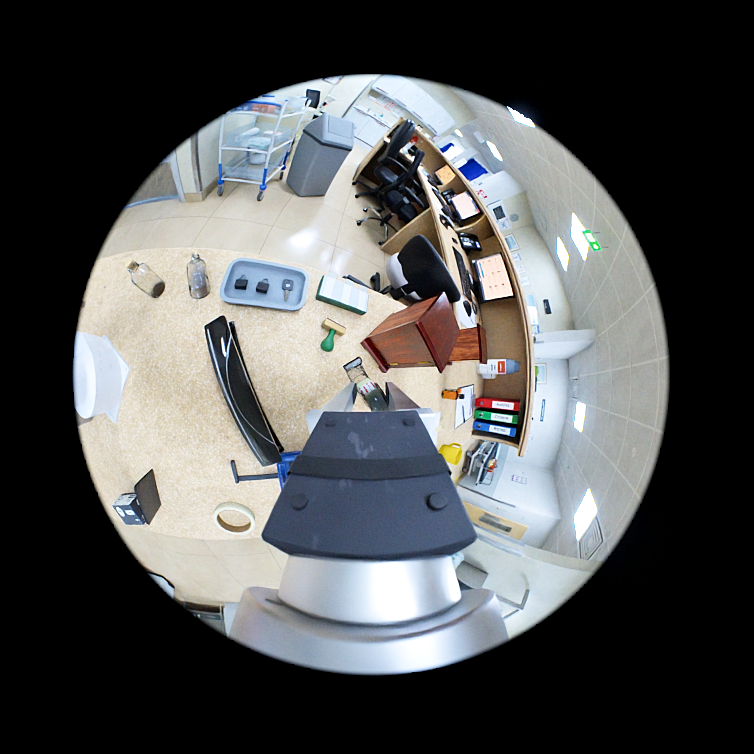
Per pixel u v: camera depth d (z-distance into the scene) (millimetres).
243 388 173
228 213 471
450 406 645
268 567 571
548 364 2587
